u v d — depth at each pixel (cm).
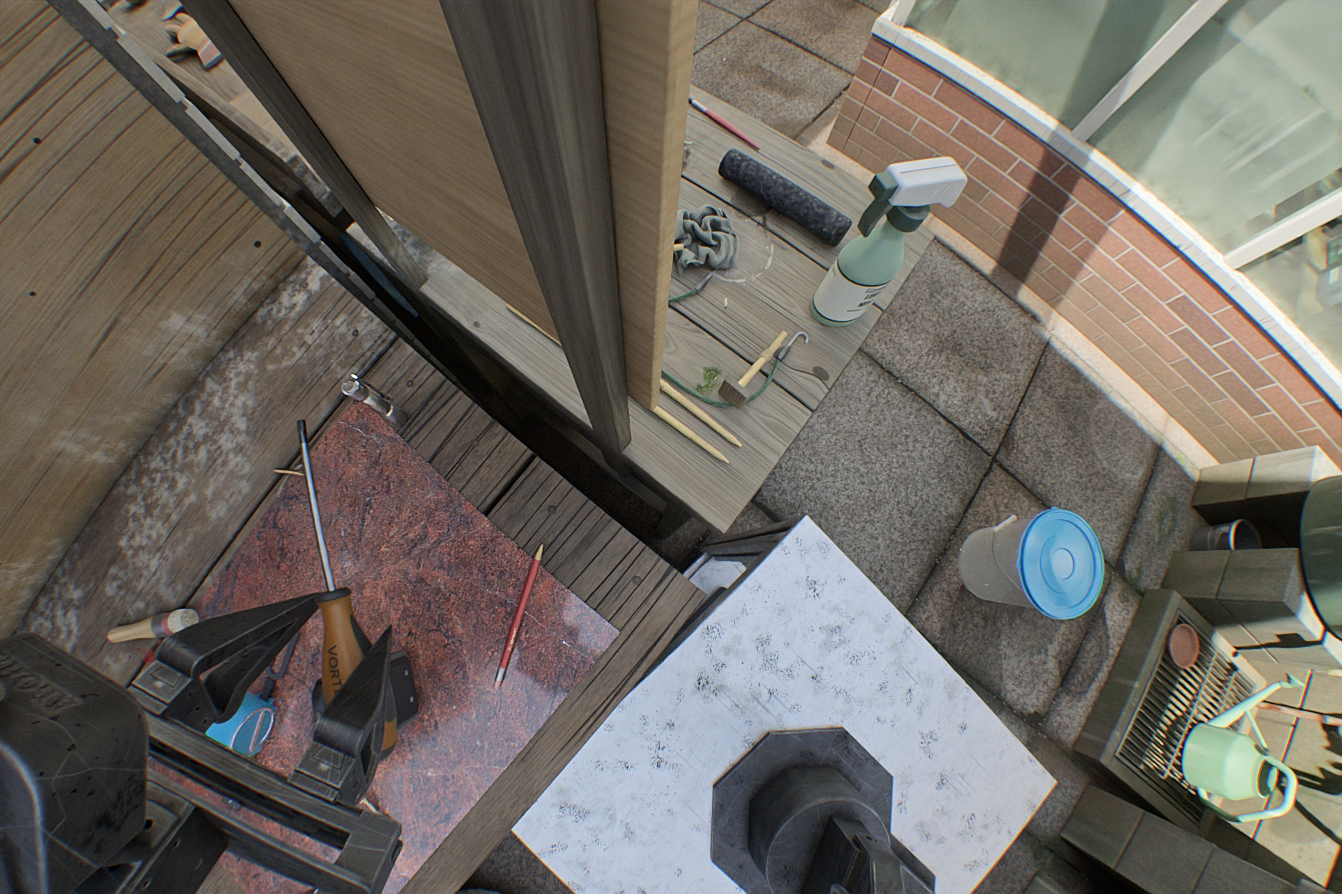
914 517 128.5
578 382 33.7
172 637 14.9
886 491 130.1
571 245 15.8
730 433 48.2
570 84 9.7
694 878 42.4
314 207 67.5
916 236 54.3
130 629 37.0
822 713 46.3
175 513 41.6
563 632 40.0
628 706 46.5
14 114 19.7
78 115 22.9
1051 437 134.4
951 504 129.4
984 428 134.7
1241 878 64.8
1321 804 78.1
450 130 17.8
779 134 57.6
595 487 129.6
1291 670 102.9
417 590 40.5
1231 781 87.2
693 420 48.5
